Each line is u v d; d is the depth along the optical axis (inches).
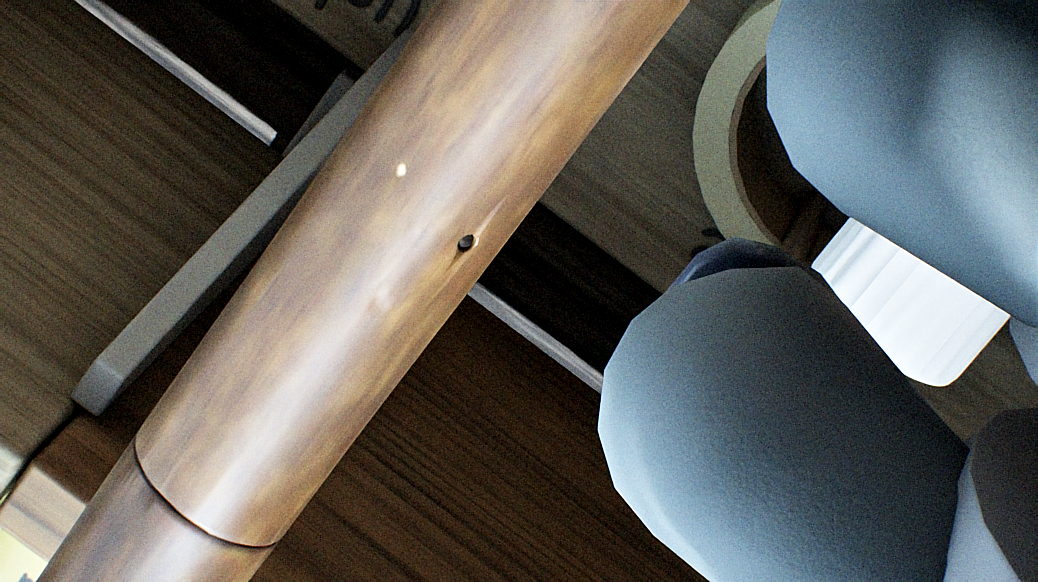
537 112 13.04
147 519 14.12
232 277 26.21
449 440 26.84
